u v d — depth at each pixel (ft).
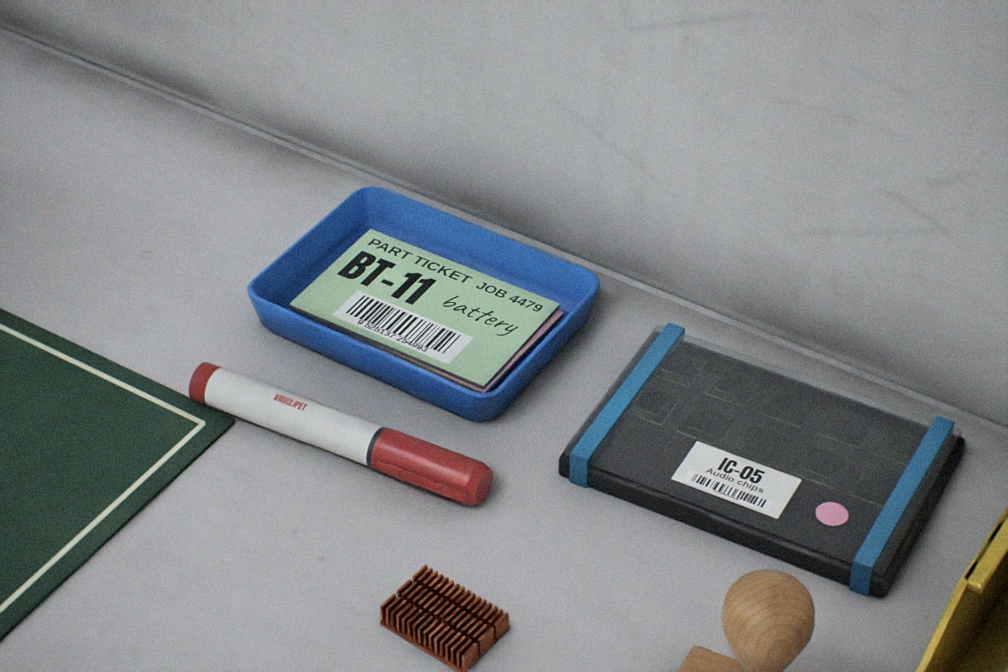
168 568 2.634
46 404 2.853
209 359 2.933
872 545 2.587
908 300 2.801
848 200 2.760
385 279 3.009
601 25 2.827
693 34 2.746
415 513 2.706
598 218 3.041
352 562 2.641
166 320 2.996
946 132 2.610
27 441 2.798
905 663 2.515
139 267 3.087
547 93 2.955
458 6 2.955
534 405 2.860
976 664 2.496
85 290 3.047
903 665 2.512
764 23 2.671
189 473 2.762
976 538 2.670
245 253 3.111
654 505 2.693
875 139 2.678
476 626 2.518
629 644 2.538
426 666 2.513
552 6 2.856
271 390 2.802
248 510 2.711
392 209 3.113
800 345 2.960
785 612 2.261
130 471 2.754
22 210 3.192
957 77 2.554
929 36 2.543
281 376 2.905
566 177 3.030
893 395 2.873
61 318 3.000
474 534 2.677
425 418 2.841
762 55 2.702
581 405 2.859
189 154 3.300
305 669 2.510
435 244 3.093
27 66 3.488
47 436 2.805
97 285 3.056
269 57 3.244
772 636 2.258
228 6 3.229
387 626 2.554
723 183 2.866
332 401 2.867
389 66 3.105
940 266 2.737
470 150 3.110
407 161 3.203
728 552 2.652
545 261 2.995
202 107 3.407
